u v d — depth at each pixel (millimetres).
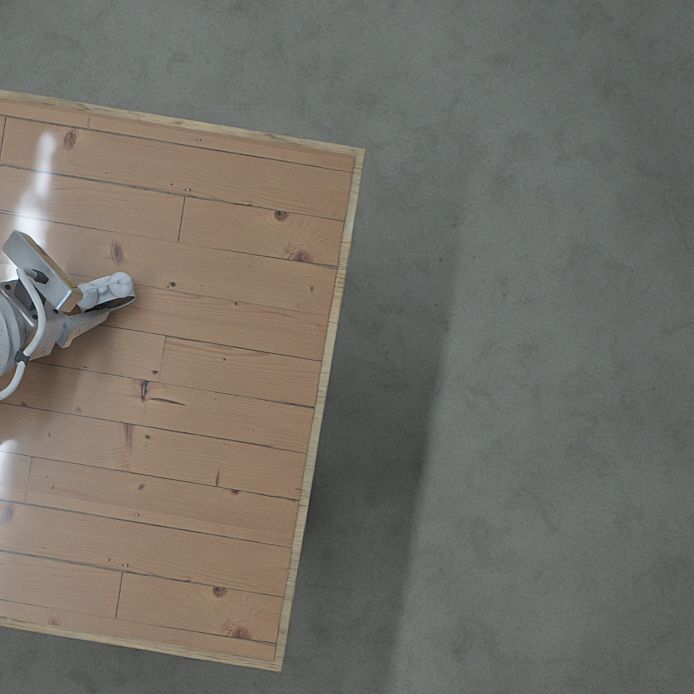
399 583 1834
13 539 1034
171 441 1036
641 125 1852
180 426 1037
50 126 1044
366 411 1841
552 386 1842
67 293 878
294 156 1043
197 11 1858
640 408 1840
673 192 1849
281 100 1854
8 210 1042
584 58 1855
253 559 1034
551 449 1839
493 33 1856
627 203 1849
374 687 1830
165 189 1042
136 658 1832
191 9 1858
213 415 1037
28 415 1037
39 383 1038
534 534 1836
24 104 1044
